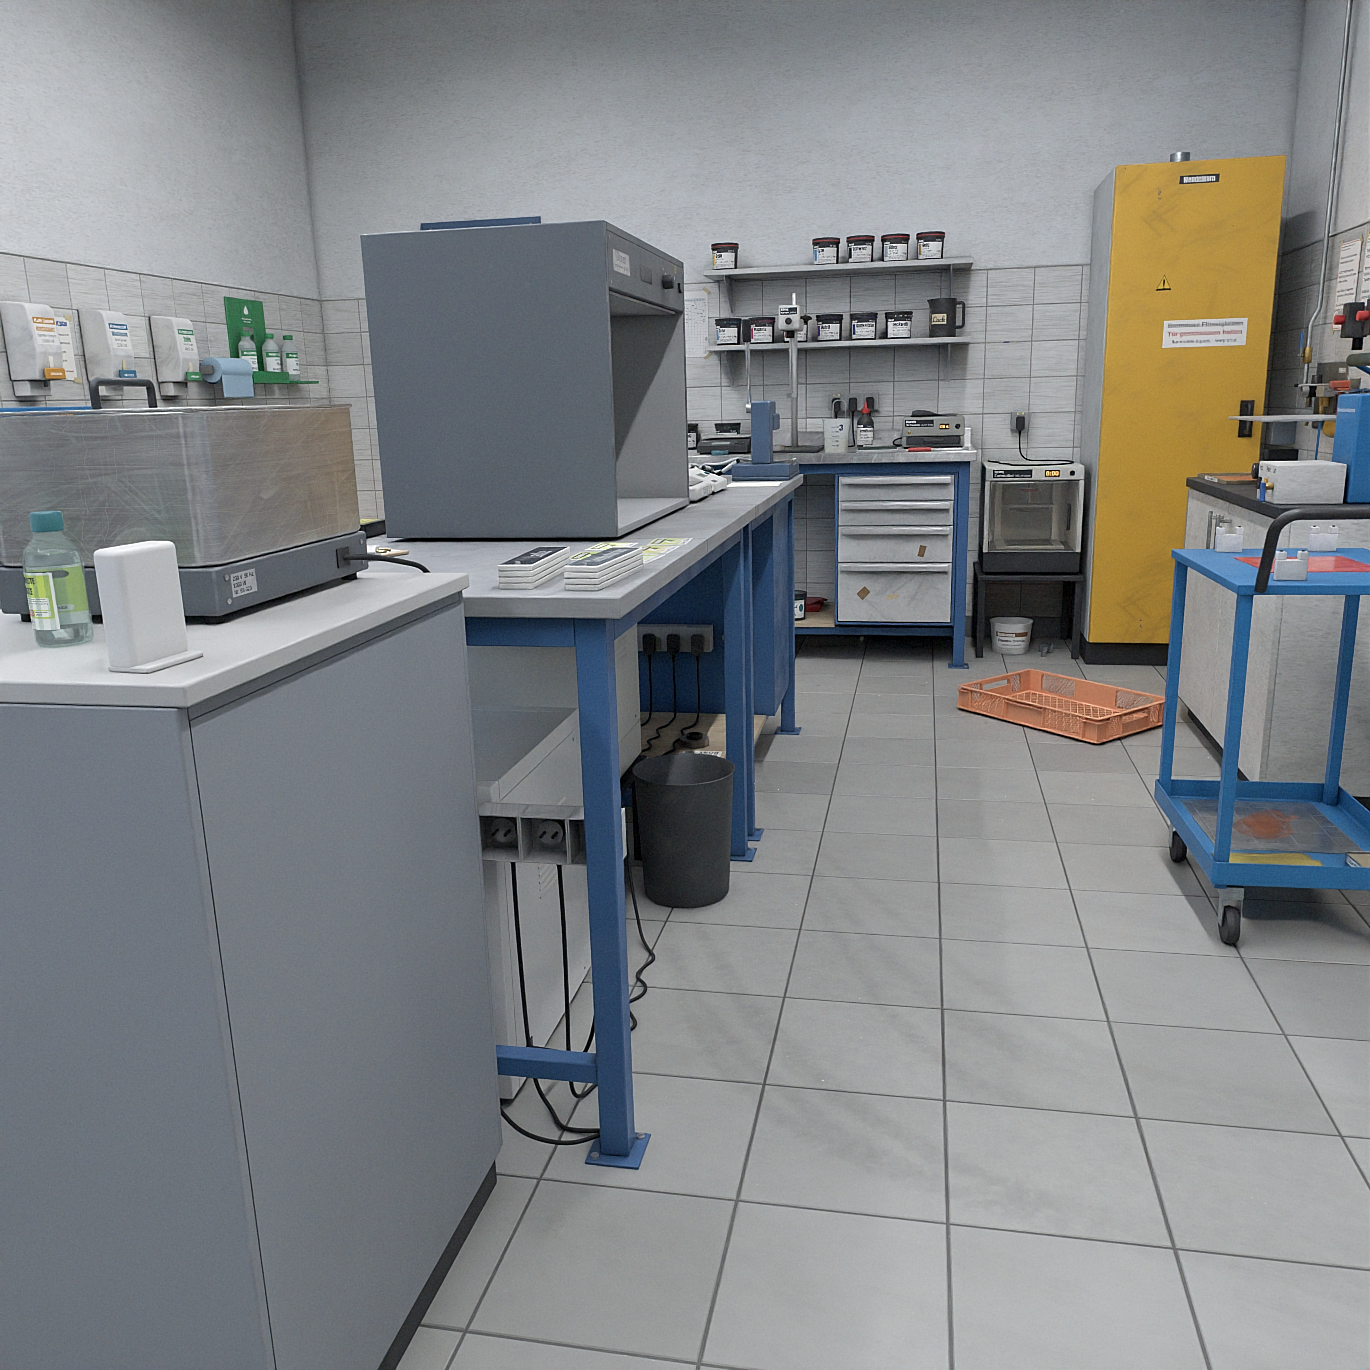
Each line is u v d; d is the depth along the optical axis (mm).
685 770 2810
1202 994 2235
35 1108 1087
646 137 5285
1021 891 2715
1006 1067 2012
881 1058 2050
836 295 5287
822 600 5339
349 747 1244
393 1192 1374
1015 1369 1392
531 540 2221
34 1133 1095
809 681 4762
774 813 3267
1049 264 5081
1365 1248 1570
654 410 2772
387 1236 1361
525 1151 1822
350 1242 1271
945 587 4858
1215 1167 1740
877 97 5059
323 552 1399
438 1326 1483
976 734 3965
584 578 1614
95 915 1020
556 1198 1712
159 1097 1055
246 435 1235
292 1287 1153
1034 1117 1872
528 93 5339
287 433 1314
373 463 5918
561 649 2394
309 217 5650
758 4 5063
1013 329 5175
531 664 2415
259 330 5234
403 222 5594
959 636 4898
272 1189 1112
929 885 2762
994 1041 2093
